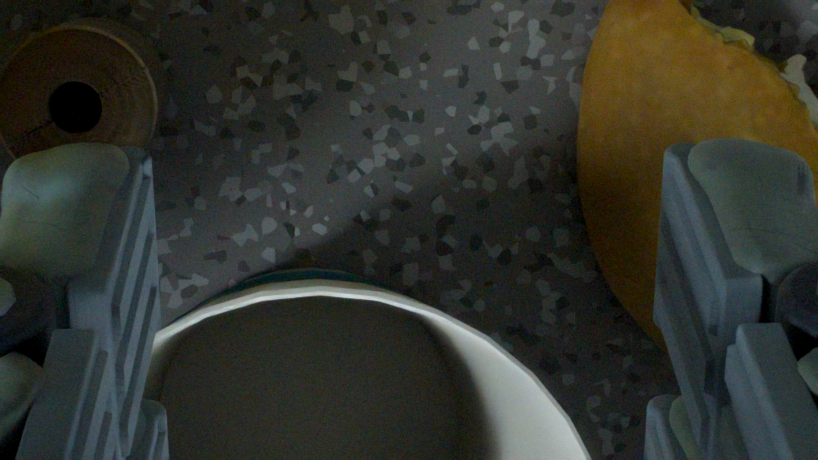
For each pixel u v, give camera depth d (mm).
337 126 356
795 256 177
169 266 358
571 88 358
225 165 356
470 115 358
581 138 349
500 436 329
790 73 349
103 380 165
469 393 346
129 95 321
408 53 355
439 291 362
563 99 358
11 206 187
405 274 361
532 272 362
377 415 360
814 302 169
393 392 360
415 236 360
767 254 176
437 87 357
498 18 356
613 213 344
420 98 357
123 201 186
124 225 183
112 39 320
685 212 189
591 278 363
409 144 358
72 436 154
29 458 150
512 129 358
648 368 366
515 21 356
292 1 353
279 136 356
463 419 357
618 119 342
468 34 356
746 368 165
